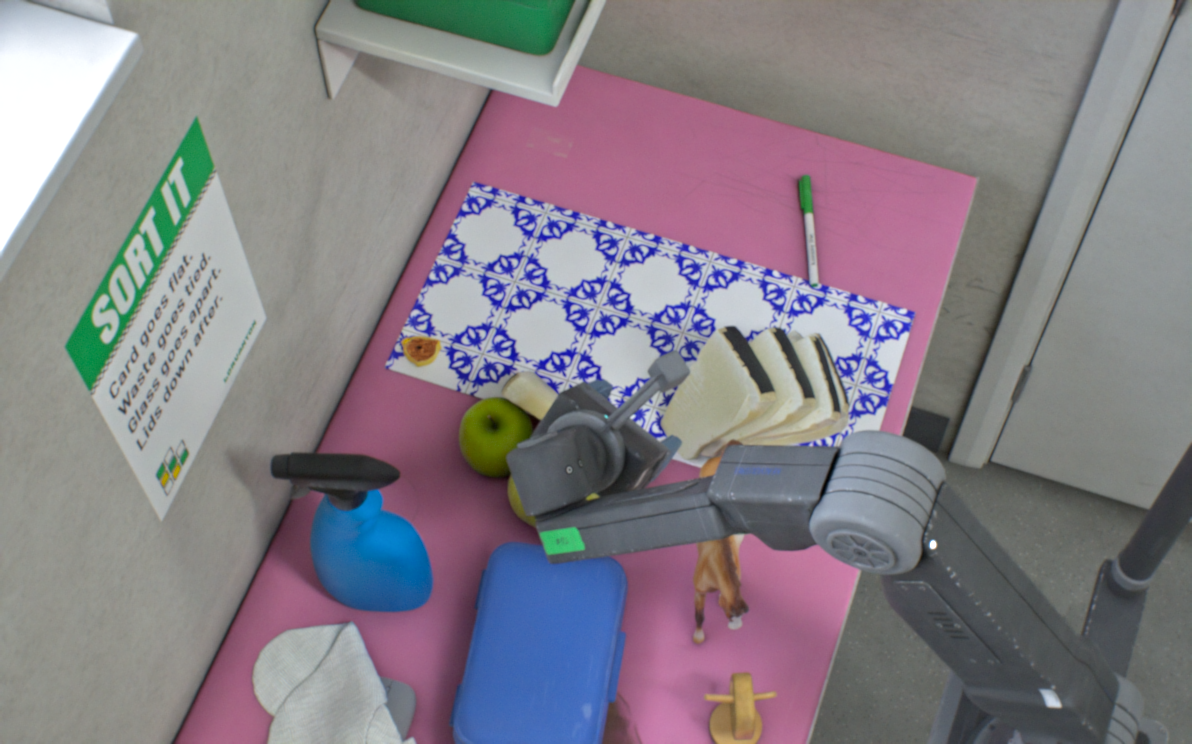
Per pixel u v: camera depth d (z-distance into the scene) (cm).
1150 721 150.7
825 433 181.8
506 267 192.7
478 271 192.4
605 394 156.4
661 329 189.0
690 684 169.6
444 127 192.5
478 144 201.2
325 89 155.0
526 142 201.4
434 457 181.3
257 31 137.4
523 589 166.2
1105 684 128.9
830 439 182.7
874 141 210.6
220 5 129.7
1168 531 146.1
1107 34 182.3
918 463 114.5
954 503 116.3
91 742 147.4
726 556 160.5
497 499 179.0
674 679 169.8
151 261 131.1
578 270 192.6
